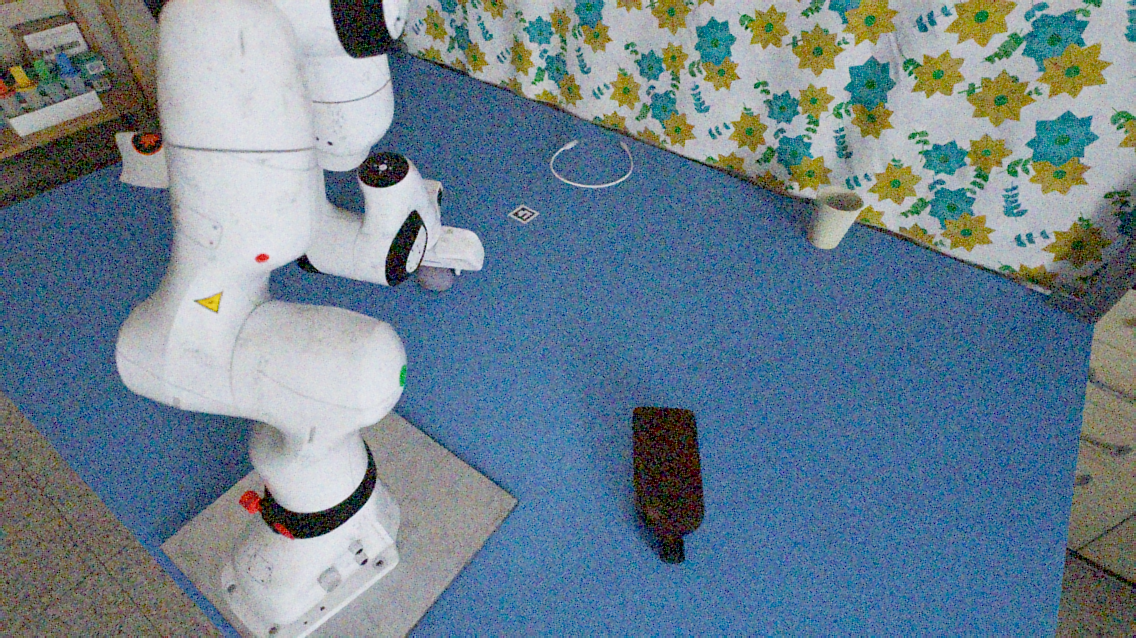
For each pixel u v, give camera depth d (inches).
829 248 48.80
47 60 65.21
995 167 43.51
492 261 46.69
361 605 28.40
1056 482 34.57
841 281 46.23
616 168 56.52
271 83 17.16
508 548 30.97
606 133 61.05
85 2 69.22
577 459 34.72
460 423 36.21
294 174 18.40
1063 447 36.25
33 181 72.91
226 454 34.29
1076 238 43.24
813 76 47.38
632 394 38.10
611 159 57.60
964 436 36.60
